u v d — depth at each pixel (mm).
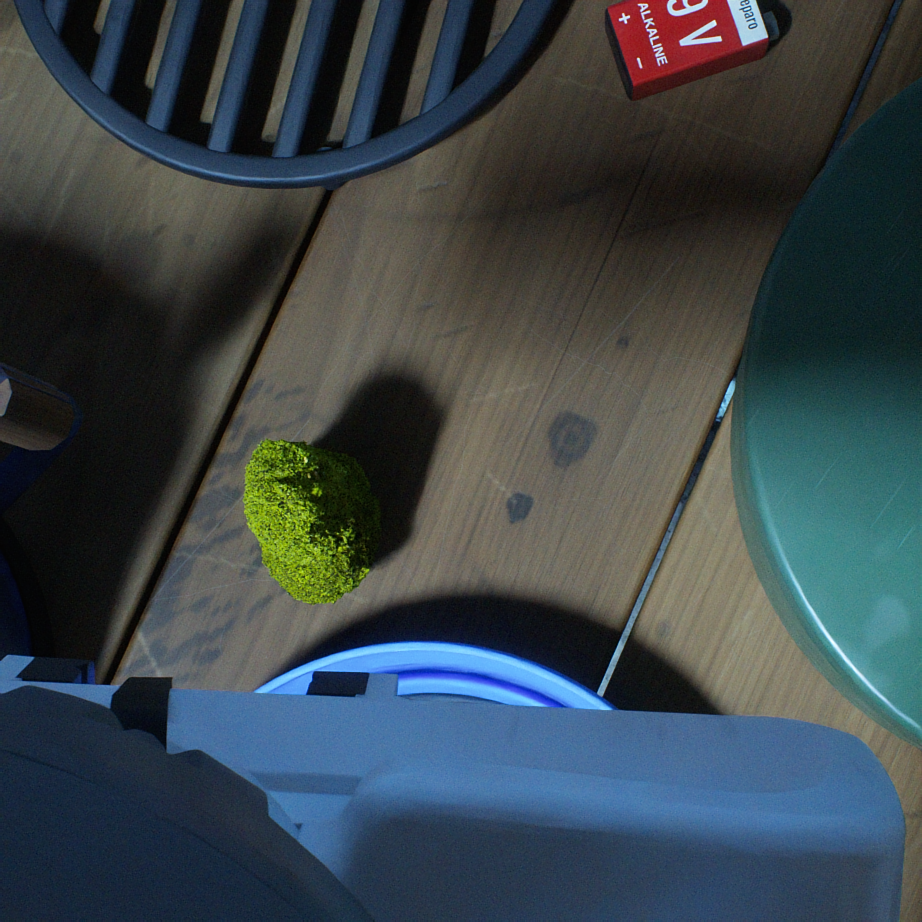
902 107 448
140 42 558
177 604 537
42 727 127
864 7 541
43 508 544
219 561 537
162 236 550
